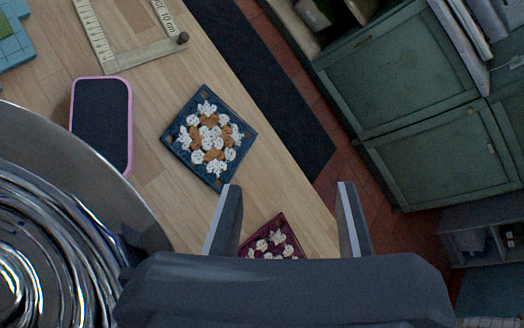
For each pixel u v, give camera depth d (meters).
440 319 0.065
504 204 1.603
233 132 0.503
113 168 0.165
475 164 1.297
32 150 0.151
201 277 0.095
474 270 1.736
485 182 1.276
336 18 1.871
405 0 1.319
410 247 1.777
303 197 0.518
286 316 0.077
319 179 1.648
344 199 0.136
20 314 0.223
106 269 0.149
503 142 1.149
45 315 0.224
